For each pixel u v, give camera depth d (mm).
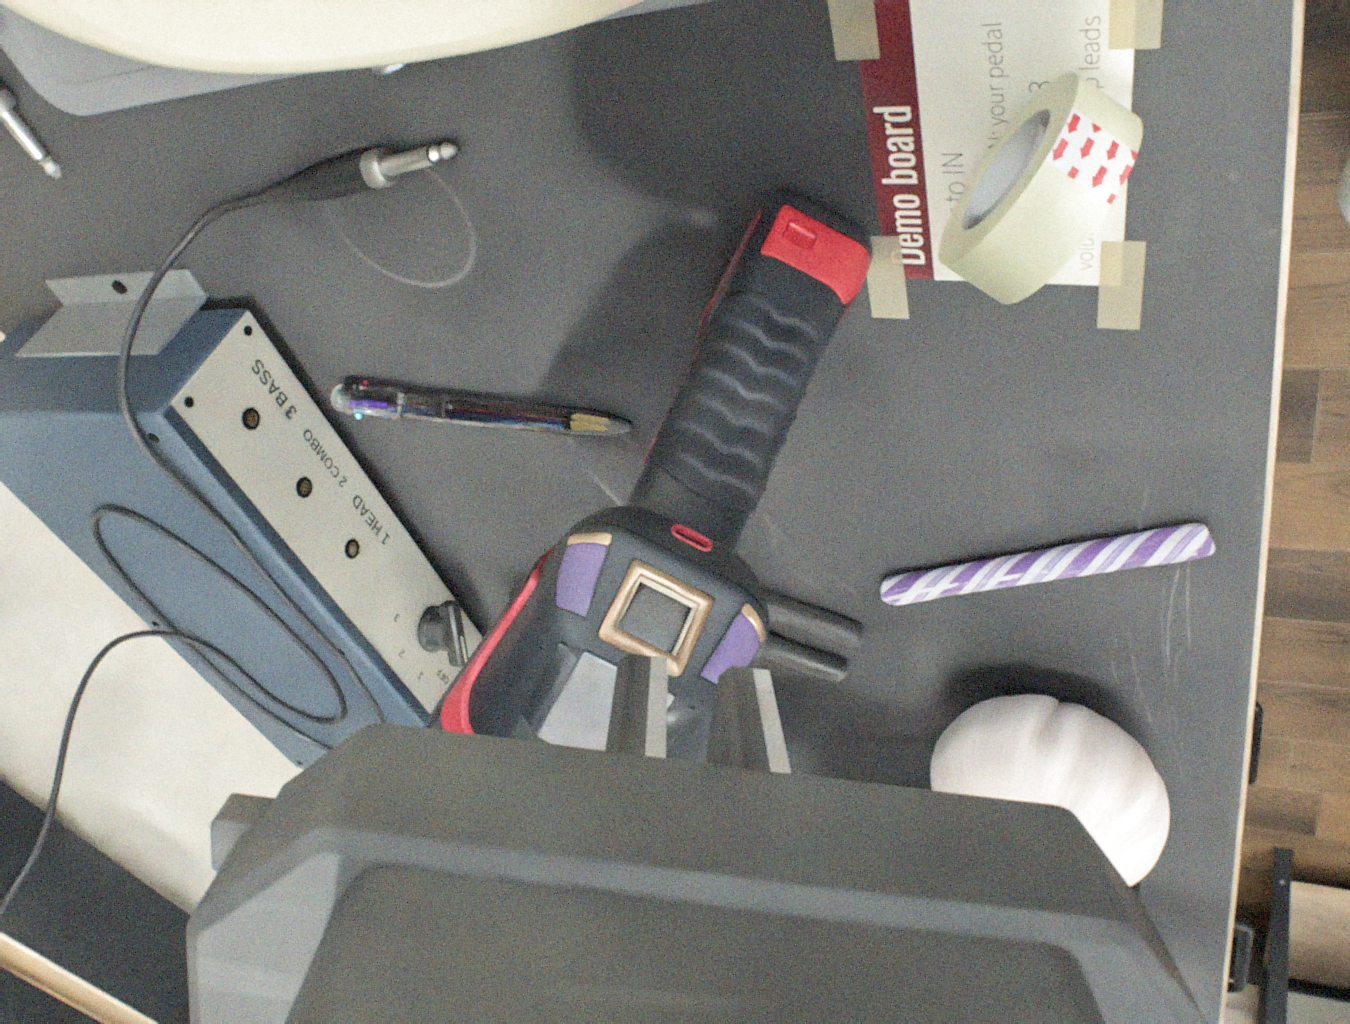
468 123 365
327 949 110
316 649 554
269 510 485
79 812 666
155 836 715
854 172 329
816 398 406
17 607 626
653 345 415
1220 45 265
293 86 379
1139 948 123
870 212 338
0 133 453
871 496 437
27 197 480
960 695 522
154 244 474
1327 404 1280
